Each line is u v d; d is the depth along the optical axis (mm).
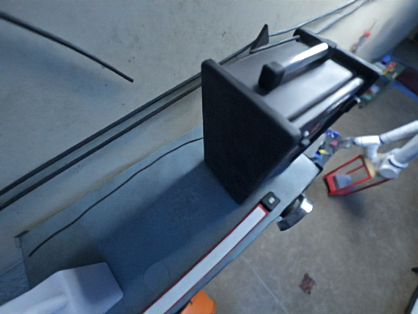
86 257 426
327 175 2479
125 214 488
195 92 545
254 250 2092
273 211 499
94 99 346
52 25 222
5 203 341
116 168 560
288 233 2195
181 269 421
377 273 1930
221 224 480
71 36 246
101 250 437
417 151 1265
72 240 446
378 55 3425
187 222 481
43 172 383
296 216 455
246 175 333
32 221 466
